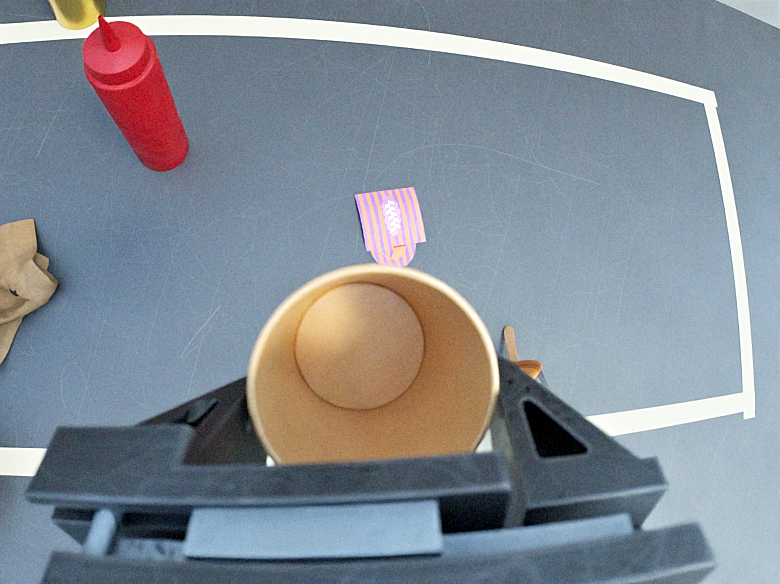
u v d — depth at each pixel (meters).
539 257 0.538
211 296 0.452
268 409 0.120
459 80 0.542
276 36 0.497
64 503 0.074
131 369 0.426
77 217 0.429
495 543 0.070
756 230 0.639
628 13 0.630
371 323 0.167
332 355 0.166
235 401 0.110
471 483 0.070
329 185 0.491
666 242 0.588
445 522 0.076
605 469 0.095
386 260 0.494
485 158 0.537
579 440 0.102
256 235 0.468
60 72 0.437
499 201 0.535
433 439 0.135
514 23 0.574
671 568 0.056
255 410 0.110
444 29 0.547
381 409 0.168
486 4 0.567
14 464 0.388
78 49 0.444
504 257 0.528
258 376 0.112
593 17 0.610
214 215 0.461
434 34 0.543
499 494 0.070
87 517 0.080
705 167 0.625
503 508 0.074
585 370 0.536
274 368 0.132
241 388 0.119
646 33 0.633
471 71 0.548
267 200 0.475
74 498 0.072
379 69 0.520
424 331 0.168
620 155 0.586
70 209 0.428
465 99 0.541
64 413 0.406
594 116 0.584
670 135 0.615
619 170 0.582
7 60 0.424
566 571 0.058
